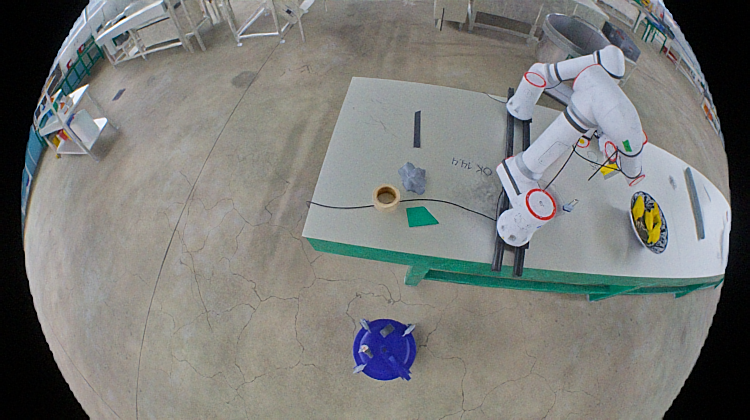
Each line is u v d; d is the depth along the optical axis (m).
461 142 1.216
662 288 1.338
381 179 1.132
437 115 1.292
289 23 3.003
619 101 0.469
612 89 0.483
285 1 2.510
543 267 0.954
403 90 1.374
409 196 1.096
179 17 2.757
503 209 1.025
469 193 1.099
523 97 1.150
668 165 1.192
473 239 1.012
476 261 0.974
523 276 1.091
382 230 1.034
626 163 0.602
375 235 1.026
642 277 0.920
